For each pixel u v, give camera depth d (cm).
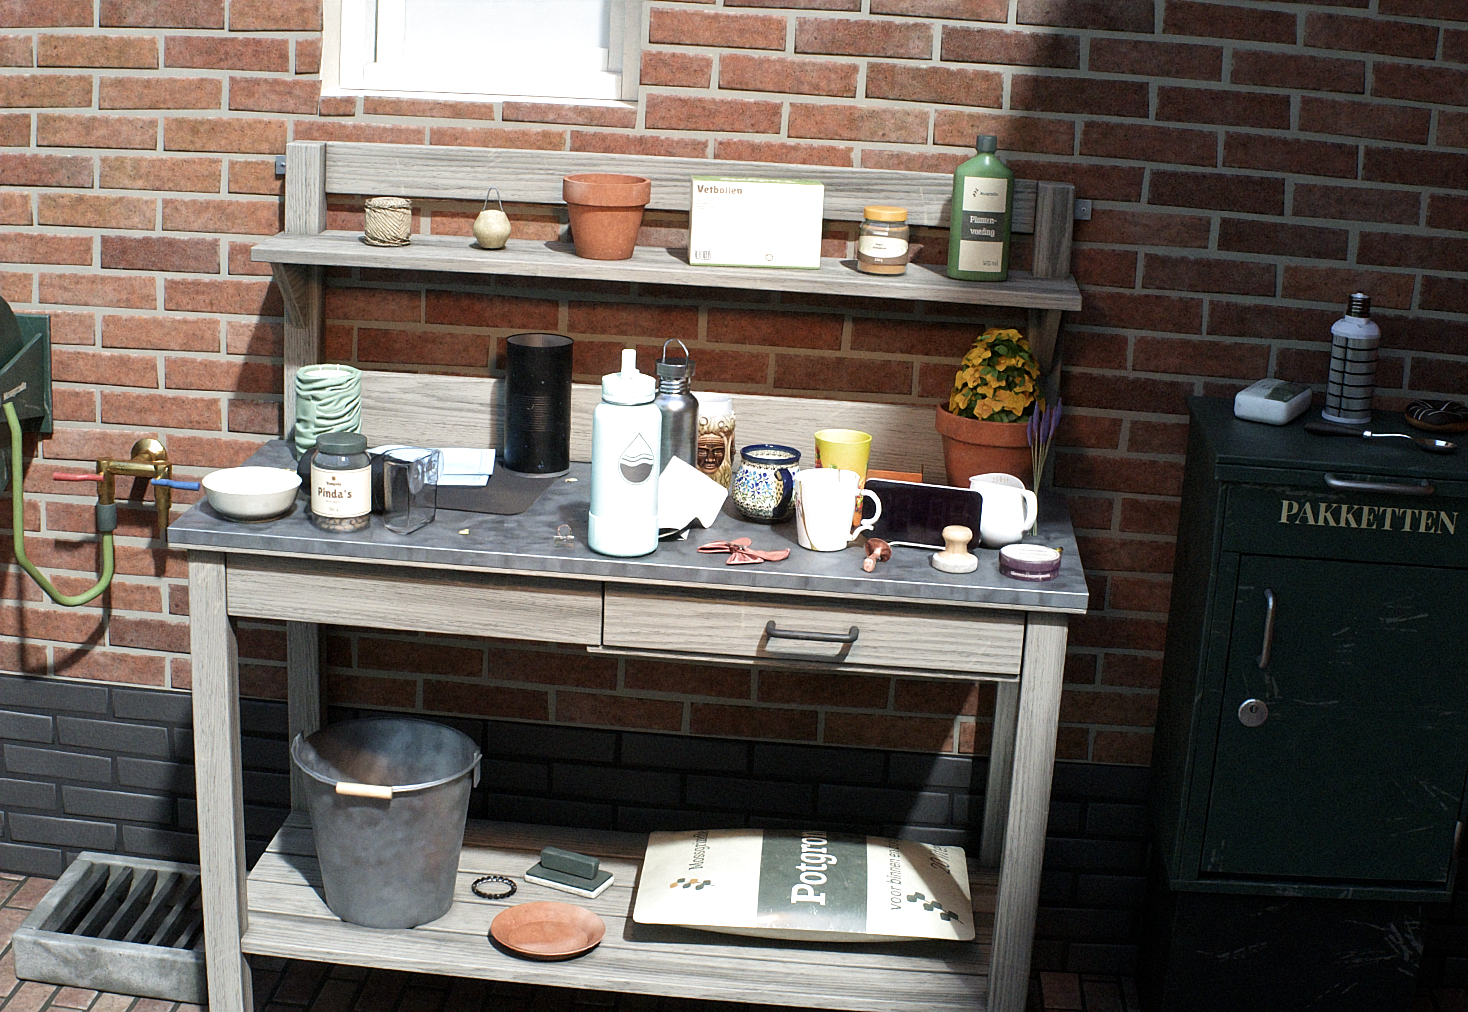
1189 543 318.0
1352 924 312.4
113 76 325.5
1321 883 308.9
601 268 307.1
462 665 347.2
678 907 308.8
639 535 281.5
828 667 286.1
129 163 328.9
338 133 325.2
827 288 305.5
